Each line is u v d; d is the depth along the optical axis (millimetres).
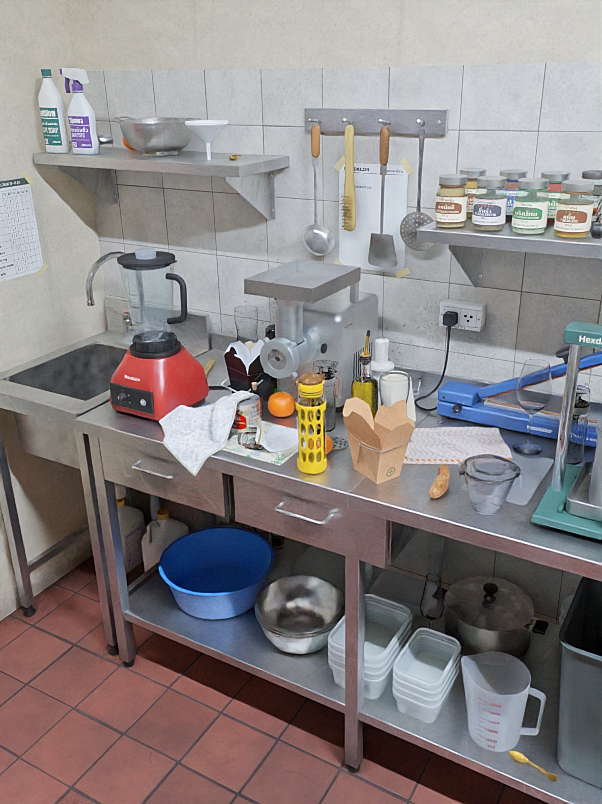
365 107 2079
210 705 2319
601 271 1922
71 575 2925
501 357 2135
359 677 1957
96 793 2054
